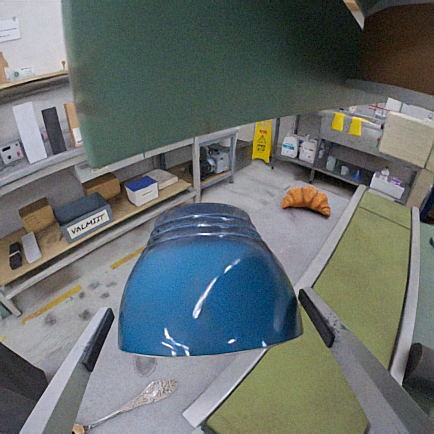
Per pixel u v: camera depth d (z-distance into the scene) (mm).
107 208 1441
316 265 295
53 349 906
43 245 1272
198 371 244
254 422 145
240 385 174
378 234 356
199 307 71
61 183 1620
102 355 248
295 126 2909
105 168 1199
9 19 763
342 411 144
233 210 114
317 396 160
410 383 150
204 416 147
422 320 231
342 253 319
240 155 2698
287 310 82
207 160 2148
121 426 177
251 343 67
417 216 400
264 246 104
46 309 1100
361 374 51
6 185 787
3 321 961
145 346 68
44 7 886
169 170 2388
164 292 76
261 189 2385
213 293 74
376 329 210
